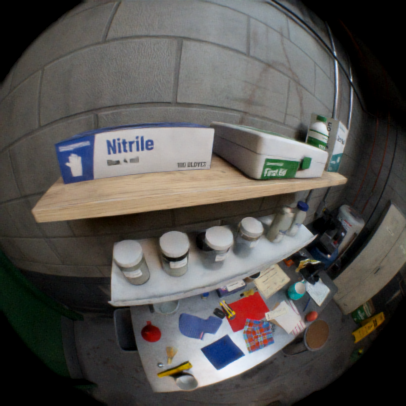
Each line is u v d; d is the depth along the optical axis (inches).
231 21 6.78
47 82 4.58
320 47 8.37
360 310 21.78
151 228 19.47
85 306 29.15
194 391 15.06
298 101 15.33
